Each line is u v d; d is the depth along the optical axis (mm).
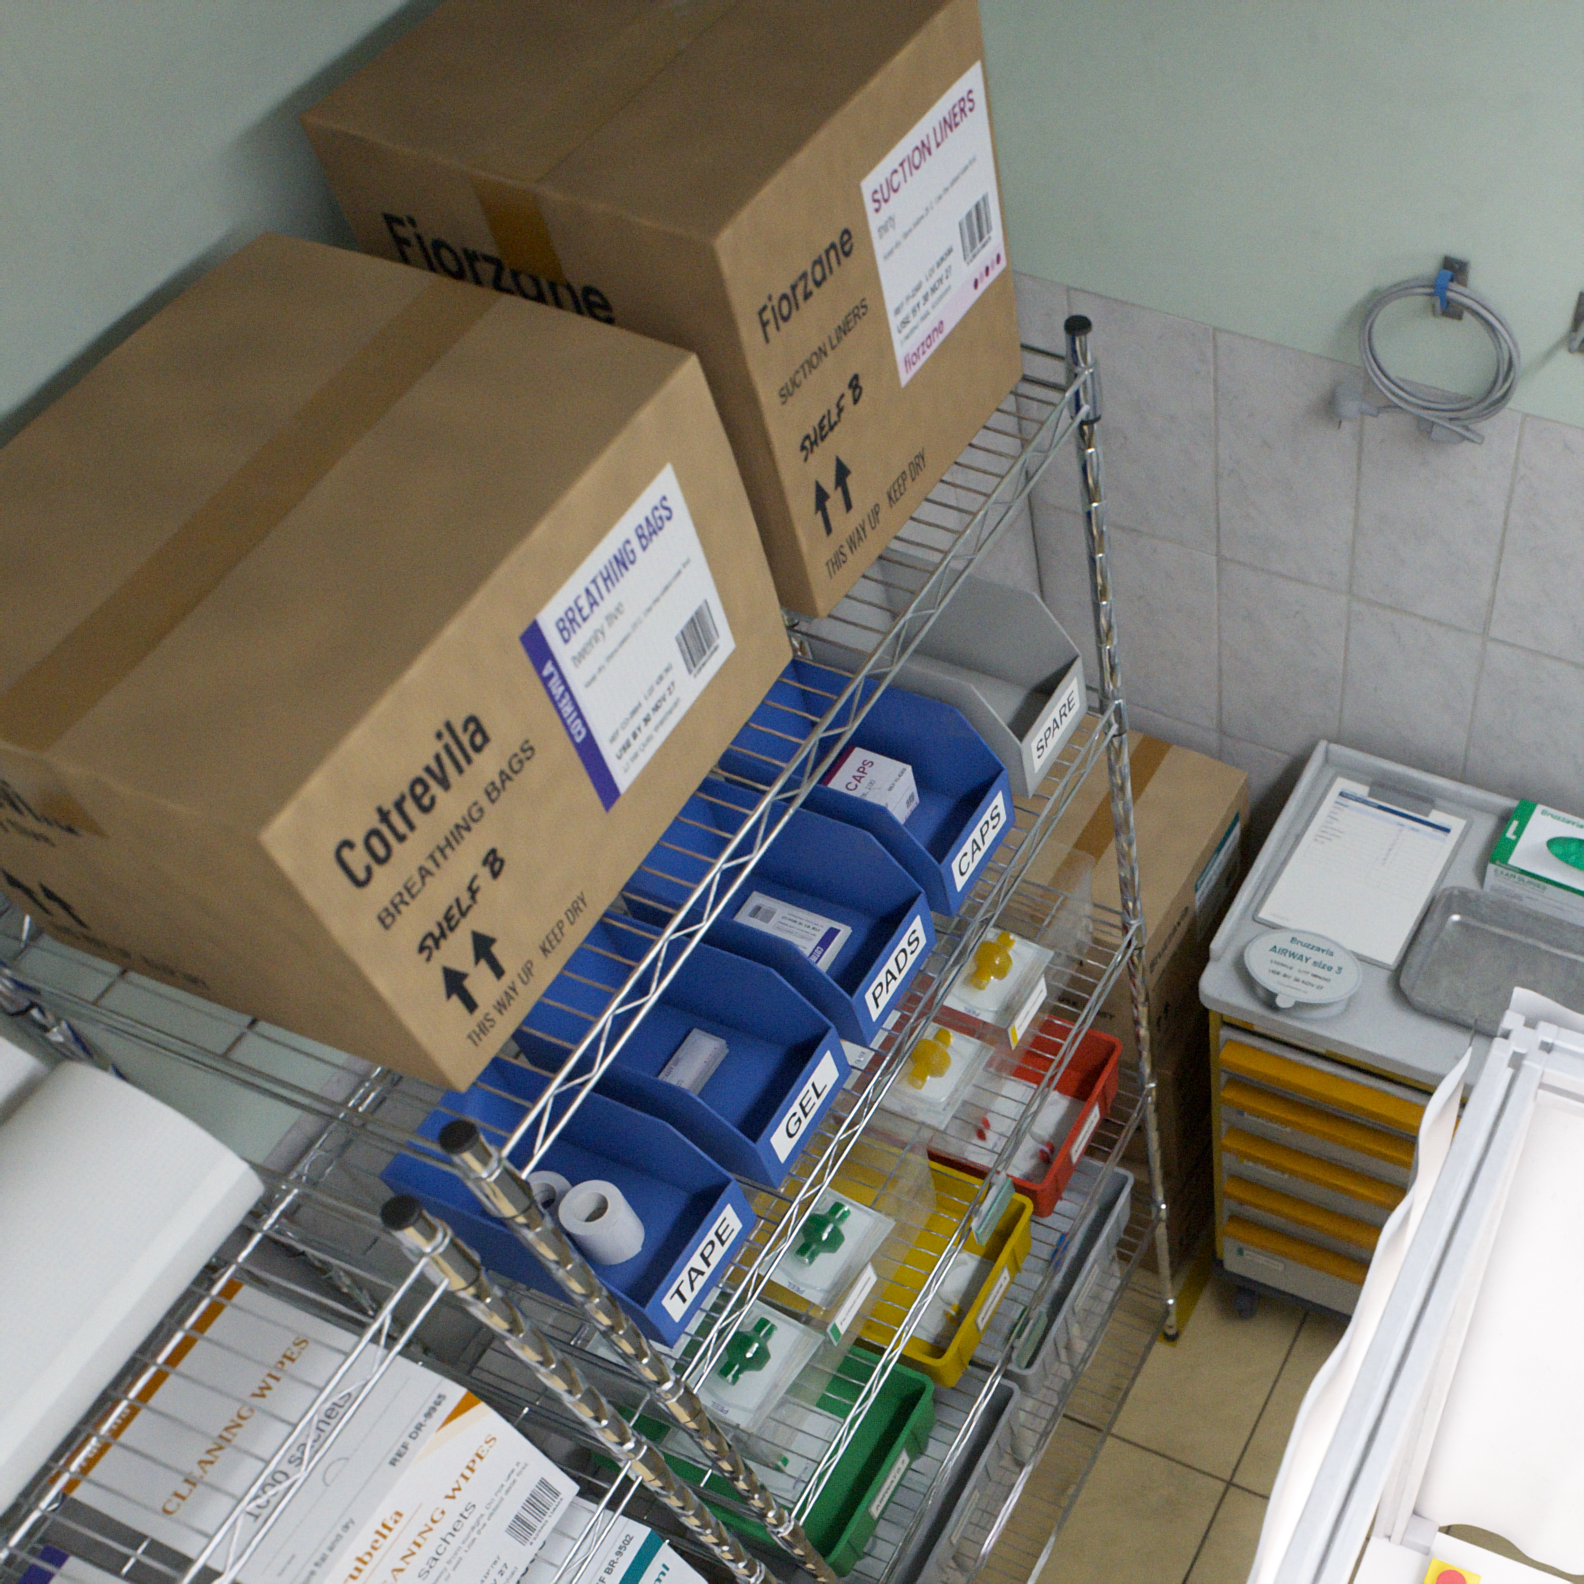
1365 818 2196
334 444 877
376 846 820
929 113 1030
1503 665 2048
